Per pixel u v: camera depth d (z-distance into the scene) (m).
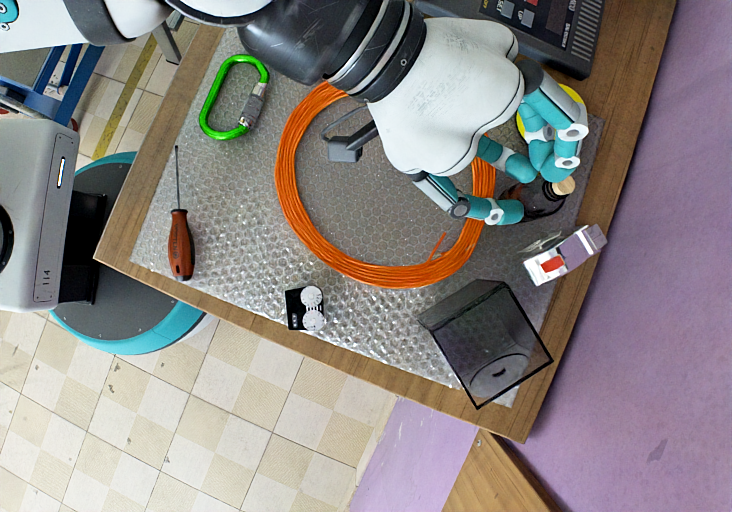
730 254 0.231
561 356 0.363
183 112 0.402
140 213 0.397
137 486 1.170
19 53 0.995
